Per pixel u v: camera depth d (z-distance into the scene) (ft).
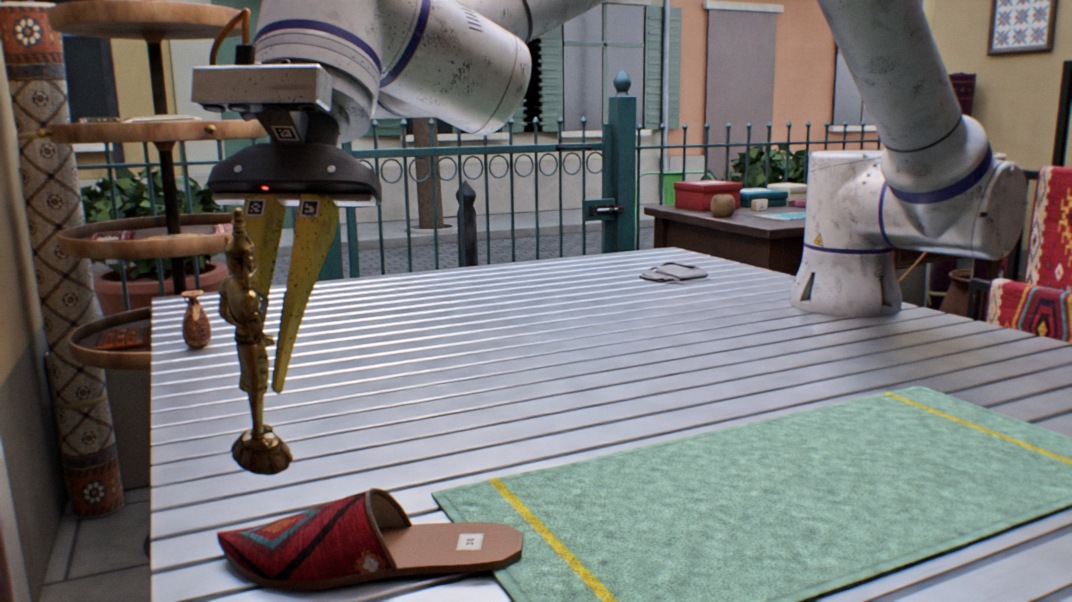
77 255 6.001
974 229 4.005
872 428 2.964
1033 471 2.582
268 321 4.732
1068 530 2.275
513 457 2.795
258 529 2.147
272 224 1.916
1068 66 6.281
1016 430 2.919
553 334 4.366
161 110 6.445
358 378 3.669
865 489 2.483
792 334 4.298
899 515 2.318
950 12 11.832
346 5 1.979
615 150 9.953
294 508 2.447
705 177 10.636
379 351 4.091
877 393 3.374
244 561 2.063
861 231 4.564
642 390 3.457
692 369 3.735
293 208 8.552
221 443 2.945
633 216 10.168
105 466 7.598
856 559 2.093
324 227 1.885
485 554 2.098
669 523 2.298
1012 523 2.257
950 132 3.796
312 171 1.890
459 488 2.535
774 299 5.119
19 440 6.291
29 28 6.632
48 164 6.899
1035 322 5.831
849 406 3.191
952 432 2.913
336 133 2.009
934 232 4.174
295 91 1.719
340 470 2.707
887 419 3.049
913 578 2.024
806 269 4.851
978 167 3.884
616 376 3.648
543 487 2.534
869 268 4.635
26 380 6.792
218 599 1.978
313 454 2.839
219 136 6.055
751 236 8.381
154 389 3.549
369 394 3.471
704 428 3.028
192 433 3.042
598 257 6.718
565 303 5.110
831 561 2.086
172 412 3.265
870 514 2.327
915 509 2.351
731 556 2.119
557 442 2.918
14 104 6.778
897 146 3.906
